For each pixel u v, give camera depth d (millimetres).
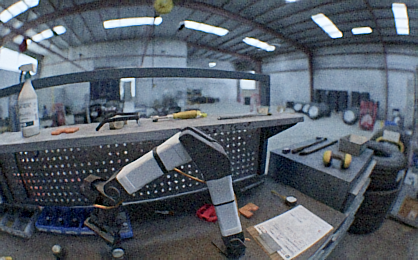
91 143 371
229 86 29226
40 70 10986
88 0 6245
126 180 327
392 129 1488
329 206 663
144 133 437
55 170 519
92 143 373
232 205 377
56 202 522
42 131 401
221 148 363
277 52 19884
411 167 1730
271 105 21908
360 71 10909
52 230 349
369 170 743
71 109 13226
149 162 333
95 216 357
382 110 9294
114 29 12081
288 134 5616
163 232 544
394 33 5474
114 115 551
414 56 4863
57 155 522
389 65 7795
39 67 10700
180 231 558
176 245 483
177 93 19054
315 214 586
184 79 19346
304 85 17632
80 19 8029
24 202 405
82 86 14133
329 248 743
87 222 331
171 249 461
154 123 551
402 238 532
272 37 15137
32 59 8900
